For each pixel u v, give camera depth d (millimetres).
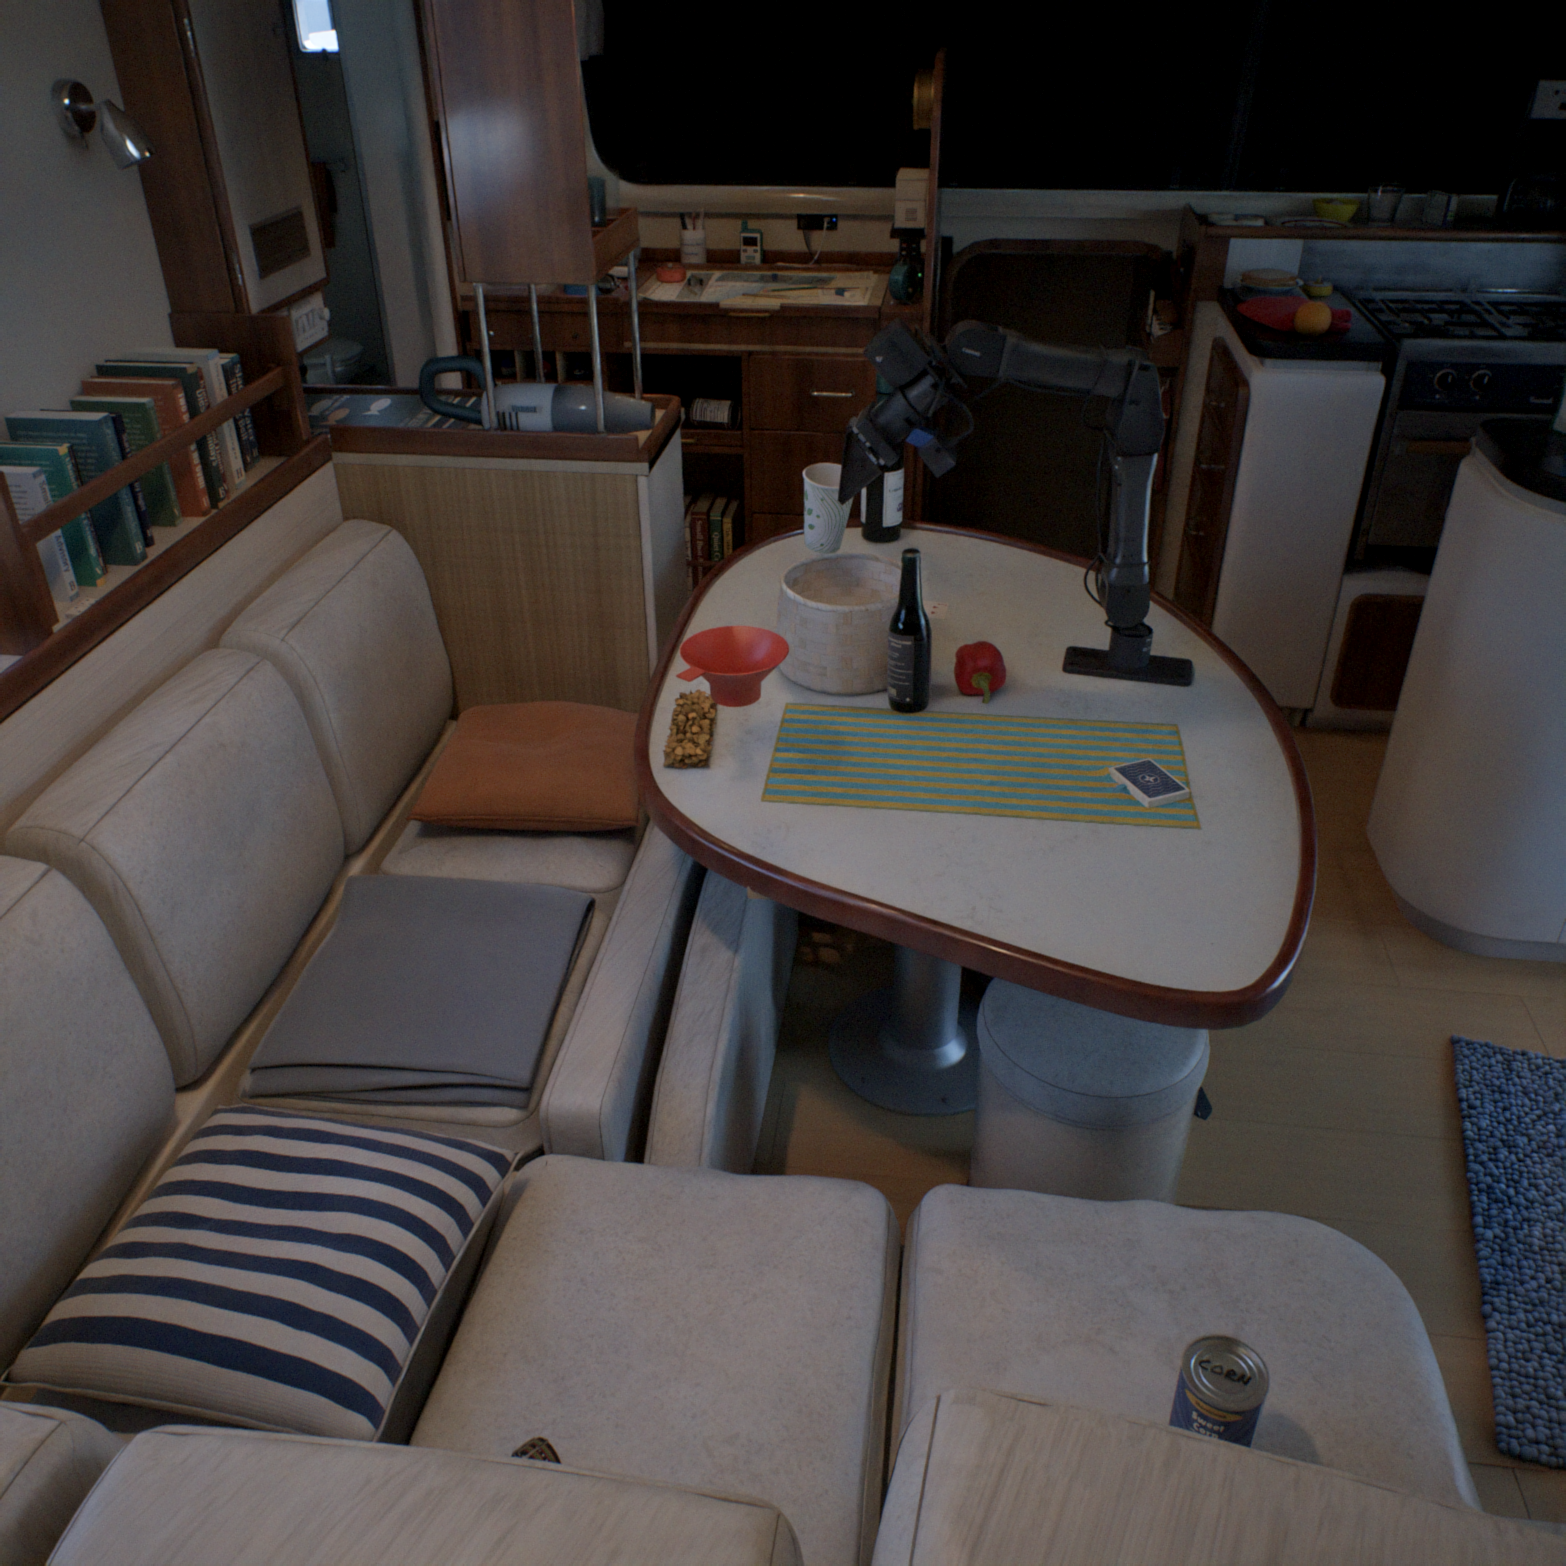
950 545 2501
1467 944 2609
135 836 1580
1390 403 2910
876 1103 2285
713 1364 1380
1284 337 2922
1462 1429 1786
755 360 3372
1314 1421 1323
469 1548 832
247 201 2181
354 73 3166
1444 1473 1287
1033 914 1562
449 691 2446
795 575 2081
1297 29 3234
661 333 3385
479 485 2319
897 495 2469
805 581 2106
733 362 3917
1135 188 3555
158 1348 1285
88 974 1477
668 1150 1755
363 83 3175
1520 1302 1937
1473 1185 2111
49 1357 1300
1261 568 3122
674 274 3541
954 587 2341
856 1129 2242
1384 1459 1290
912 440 1888
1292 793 1776
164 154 2084
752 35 3393
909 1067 2336
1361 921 2700
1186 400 3491
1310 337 2920
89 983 1477
